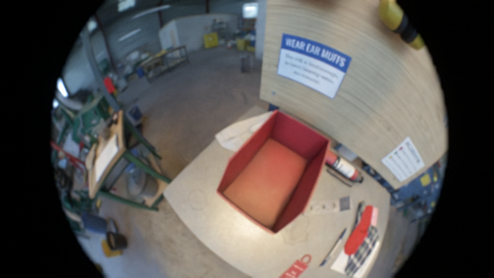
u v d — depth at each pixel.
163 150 1.296
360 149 0.277
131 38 2.872
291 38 0.219
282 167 0.321
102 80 0.314
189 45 4.857
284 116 0.283
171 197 0.255
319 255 0.157
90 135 0.459
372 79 0.142
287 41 0.232
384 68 0.097
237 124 0.419
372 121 0.200
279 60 0.292
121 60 3.205
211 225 0.224
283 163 0.328
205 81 2.443
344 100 0.240
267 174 0.308
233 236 0.211
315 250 0.170
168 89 2.354
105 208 0.537
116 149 0.344
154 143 1.349
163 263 0.453
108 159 0.299
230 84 2.300
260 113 0.462
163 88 2.433
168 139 1.412
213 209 0.250
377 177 0.792
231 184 0.290
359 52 0.127
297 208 0.174
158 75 3.308
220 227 0.223
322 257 0.151
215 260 0.618
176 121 1.629
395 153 0.158
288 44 0.238
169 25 3.395
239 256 0.177
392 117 0.137
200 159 0.335
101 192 0.234
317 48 0.198
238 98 1.968
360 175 0.248
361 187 0.260
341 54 0.166
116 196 0.371
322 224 0.215
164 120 1.651
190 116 1.691
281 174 0.308
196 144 1.378
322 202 0.249
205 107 1.820
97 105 0.456
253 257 0.176
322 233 0.198
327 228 0.205
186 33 4.131
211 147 0.362
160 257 0.493
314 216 0.233
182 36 4.091
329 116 0.307
